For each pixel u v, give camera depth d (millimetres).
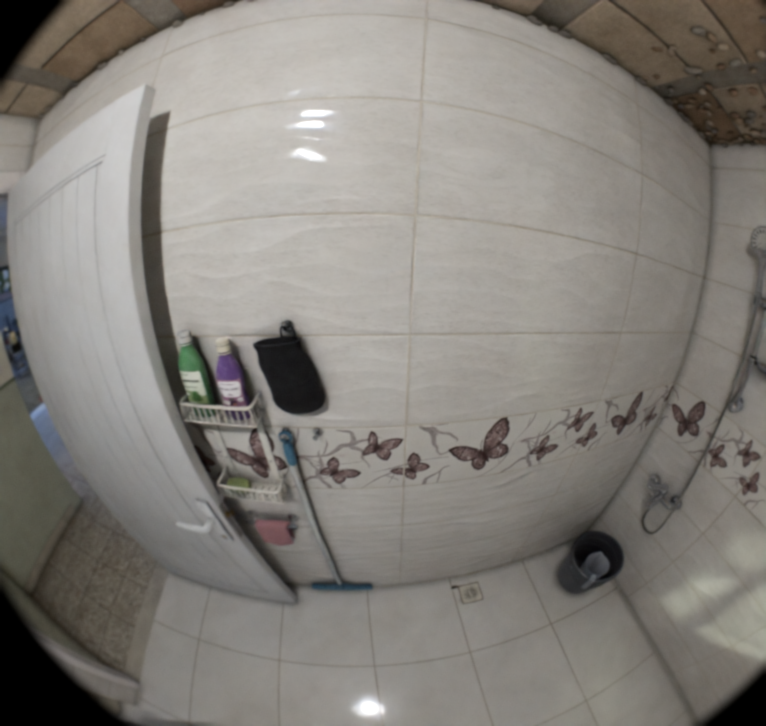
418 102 419
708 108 323
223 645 510
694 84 275
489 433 735
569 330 658
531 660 597
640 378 801
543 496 941
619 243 593
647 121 465
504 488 857
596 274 614
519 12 324
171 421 442
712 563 392
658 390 864
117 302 333
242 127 375
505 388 686
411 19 330
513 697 412
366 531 836
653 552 748
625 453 980
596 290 631
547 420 763
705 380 715
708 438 654
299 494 682
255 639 619
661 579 617
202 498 533
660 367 812
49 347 302
